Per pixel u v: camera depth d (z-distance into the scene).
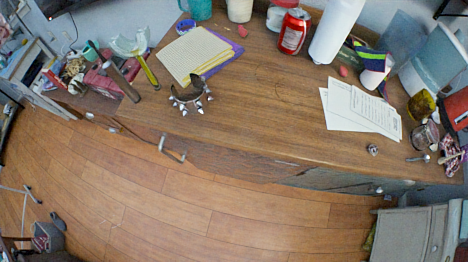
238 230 0.949
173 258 0.860
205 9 0.415
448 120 0.269
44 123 1.288
